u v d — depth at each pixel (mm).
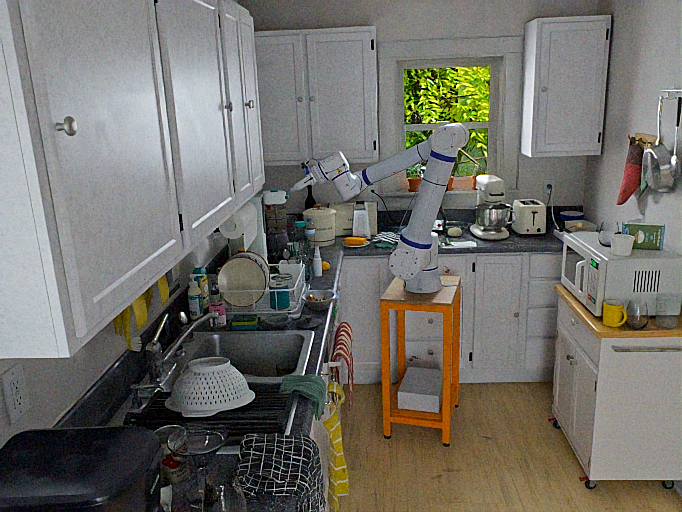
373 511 2646
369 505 2685
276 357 2303
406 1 3646
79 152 1052
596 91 3427
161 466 1407
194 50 1740
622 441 2613
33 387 1437
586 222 3742
